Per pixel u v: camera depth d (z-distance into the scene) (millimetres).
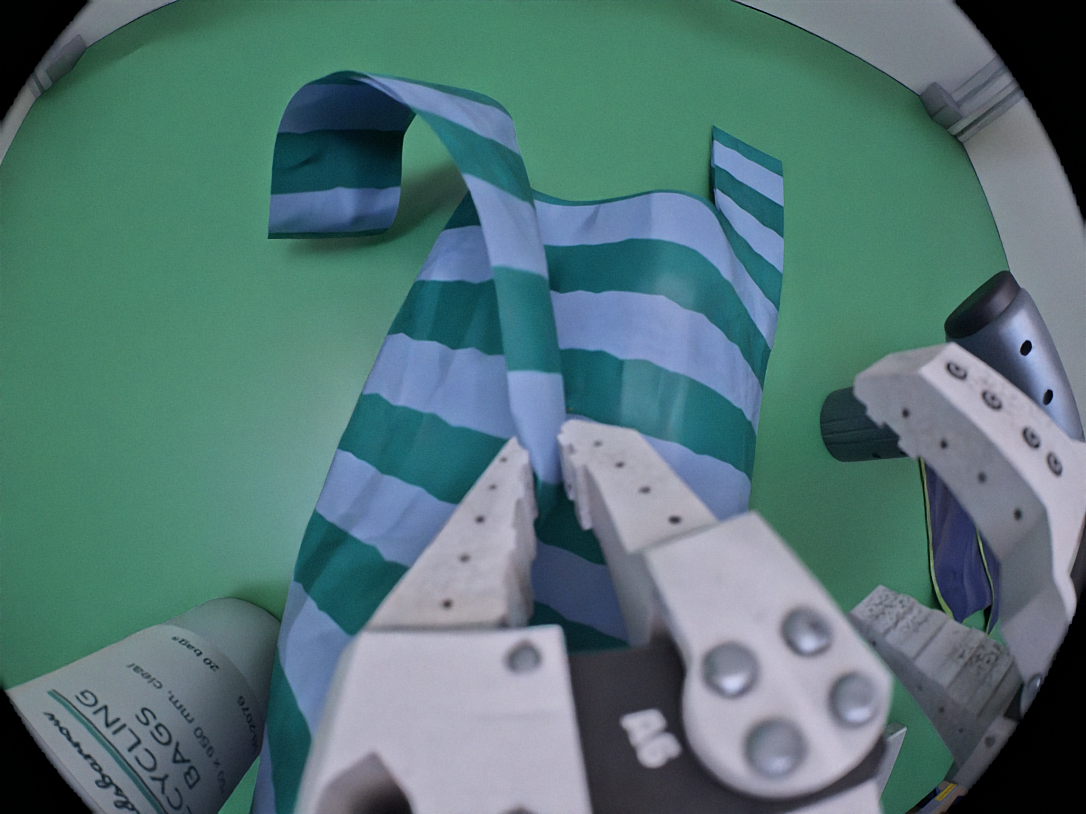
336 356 192
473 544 76
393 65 217
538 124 221
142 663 88
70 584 156
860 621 92
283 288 193
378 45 219
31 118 179
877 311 236
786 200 237
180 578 169
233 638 134
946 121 289
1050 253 213
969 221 278
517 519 85
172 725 77
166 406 179
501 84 223
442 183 210
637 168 225
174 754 69
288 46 212
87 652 151
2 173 169
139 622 161
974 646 61
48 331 171
